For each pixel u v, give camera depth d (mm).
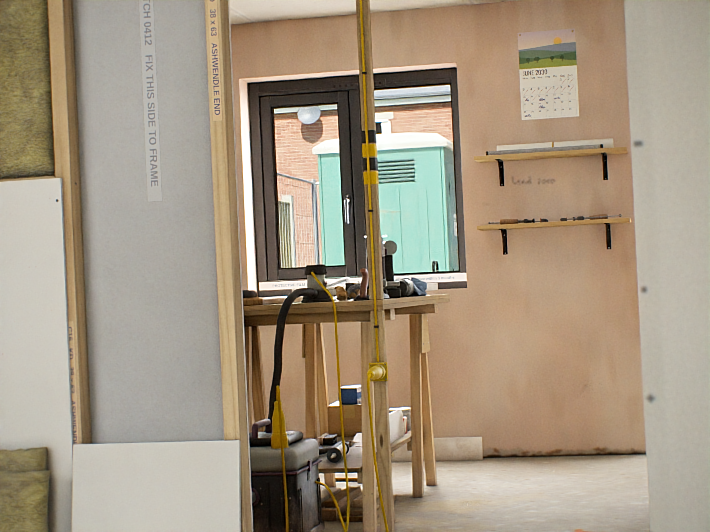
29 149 3630
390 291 6228
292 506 5216
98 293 3647
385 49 8313
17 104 3648
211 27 3528
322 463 5928
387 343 8301
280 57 8431
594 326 8079
